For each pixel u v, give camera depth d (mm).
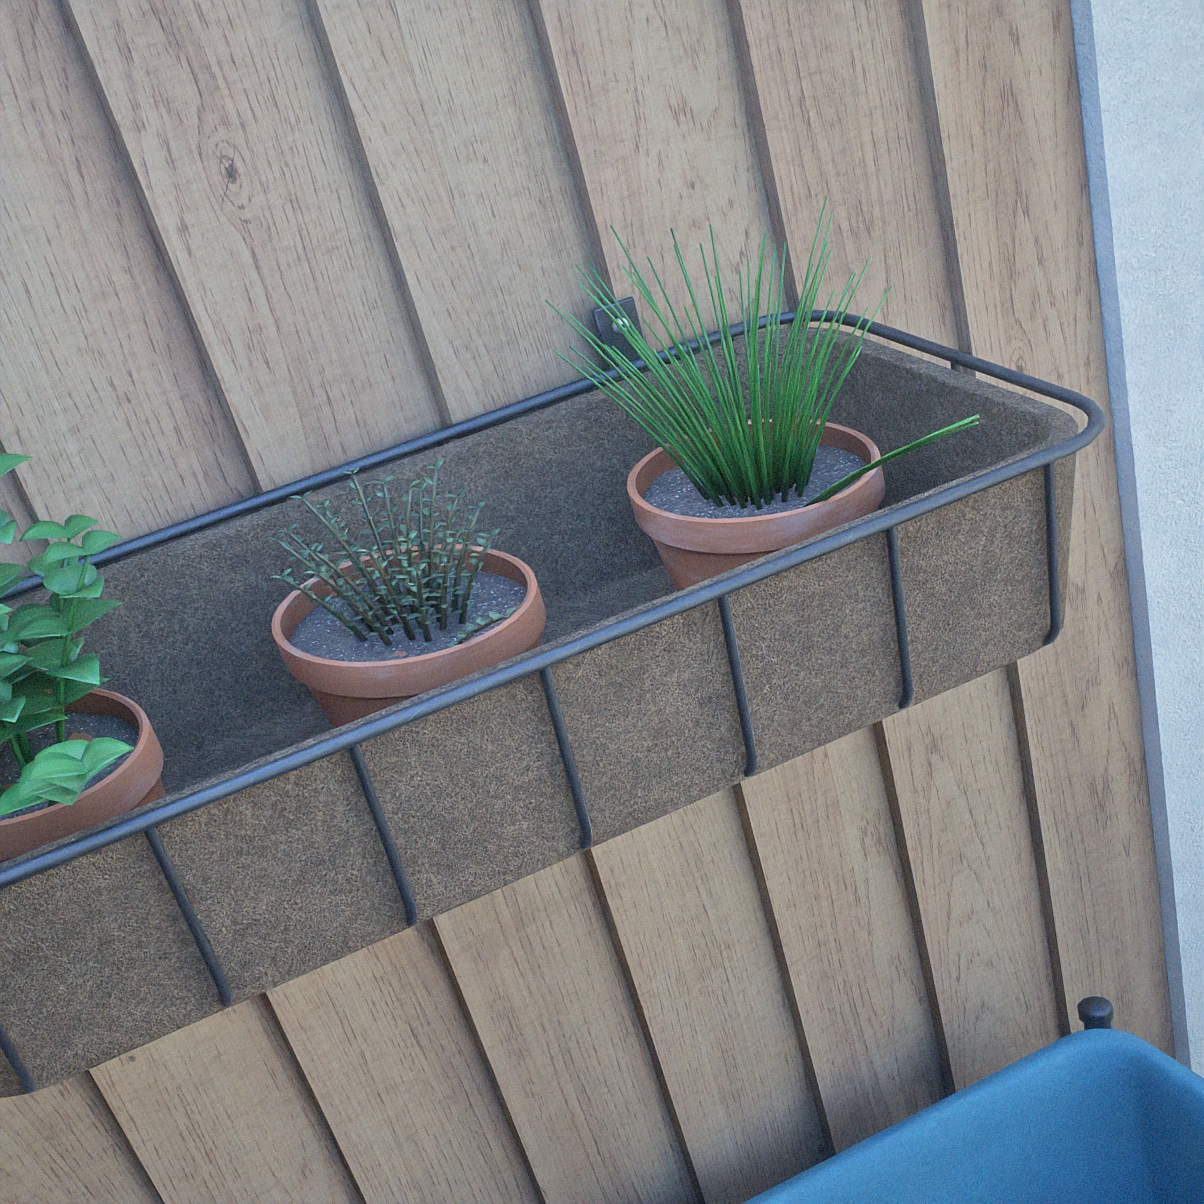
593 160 1128
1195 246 1366
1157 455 1439
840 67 1182
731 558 1092
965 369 1333
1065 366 1374
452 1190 1449
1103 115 1280
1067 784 1561
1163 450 1440
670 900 1419
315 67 1042
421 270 1109
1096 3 1238
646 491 1146
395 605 1025
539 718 964
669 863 1403
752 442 1173
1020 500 1045
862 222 1238
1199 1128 1491
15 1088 931
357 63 1040
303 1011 1305
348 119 1058
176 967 937
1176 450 1446
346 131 1065
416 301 1115
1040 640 1114
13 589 1071
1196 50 1291
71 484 1072
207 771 1125
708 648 993
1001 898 1591
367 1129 1379
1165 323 1385
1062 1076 1536
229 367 1082
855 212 1231
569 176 1138
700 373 1126
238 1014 1293
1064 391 1079
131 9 978
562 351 1183
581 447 1181
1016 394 1099
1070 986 1672
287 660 1039
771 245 1221
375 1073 1362
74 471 1070
